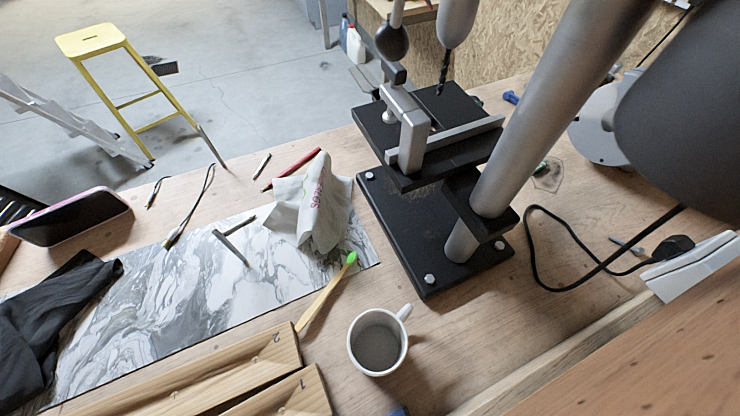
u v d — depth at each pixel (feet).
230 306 1.529
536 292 1.610
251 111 6.971
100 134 5.560
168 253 1.694
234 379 1.289
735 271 0.870
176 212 1.865
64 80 7.542
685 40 0.420
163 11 9.899
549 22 3.528
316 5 8.788
